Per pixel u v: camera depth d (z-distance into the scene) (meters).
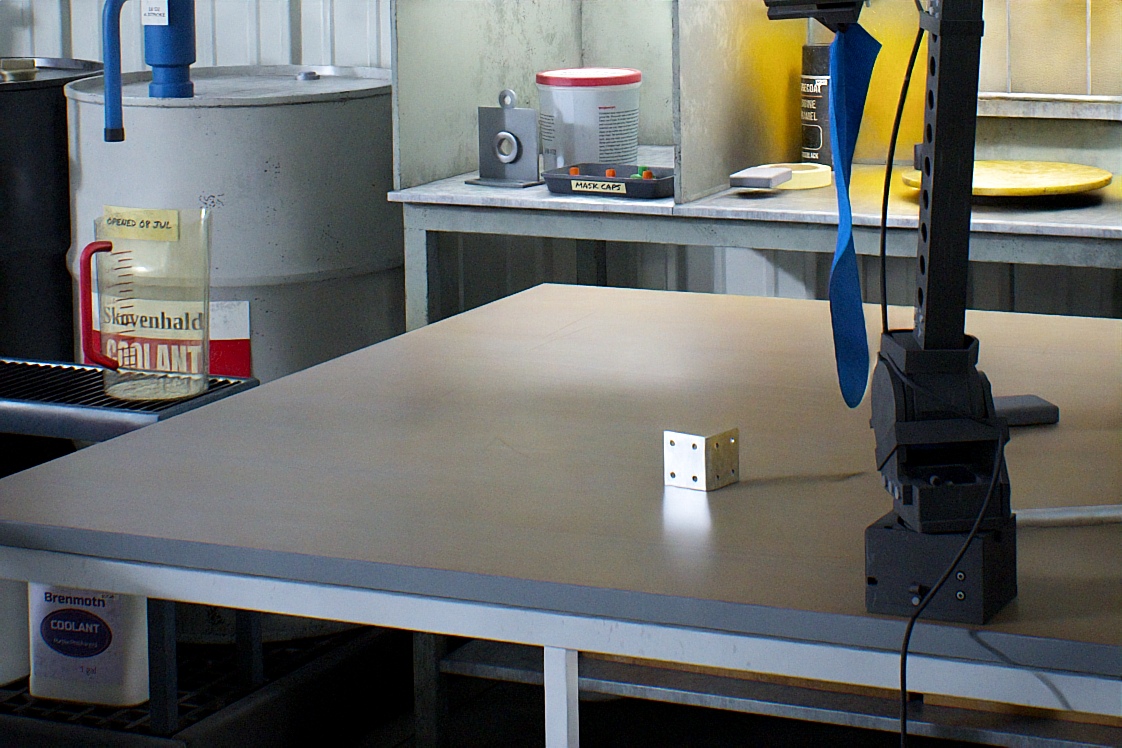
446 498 2.578
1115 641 2.105
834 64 2.715
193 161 4.450
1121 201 4.002
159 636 4.048
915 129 4.428
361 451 2.774
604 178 4.133
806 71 4.351
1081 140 4.313
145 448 2.803
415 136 4.288
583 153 4.323
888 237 3.926
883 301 2.225
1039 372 3.103
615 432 2.839
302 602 2.410
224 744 4.127
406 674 4.617
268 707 4.235
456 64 4.403
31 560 2.529
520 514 2.515
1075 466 2.661
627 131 4.347
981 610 2.154
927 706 4.034
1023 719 3.970
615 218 4.107
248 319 4.466
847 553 2.365
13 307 4.779
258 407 2.988
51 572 2.521
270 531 2.470
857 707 4.035
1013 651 2.130
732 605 2.227
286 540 2.438
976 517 2.173
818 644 2.209
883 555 2.185
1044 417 2.842
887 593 2.185
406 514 2.522
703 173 4.118
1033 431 2.813
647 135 4.767
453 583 2.334
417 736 4.312
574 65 4.783
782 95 4.393
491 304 3.589
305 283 4.484
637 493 2.585
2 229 4.761
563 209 4.109
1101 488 2.575
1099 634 2.124
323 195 4.501
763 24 4.318
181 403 4.121
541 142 4.674
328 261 4.510
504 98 4.310
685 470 2.601
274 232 4.468
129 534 2.471
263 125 4.453
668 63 4.741
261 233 4.463
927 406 2.194
